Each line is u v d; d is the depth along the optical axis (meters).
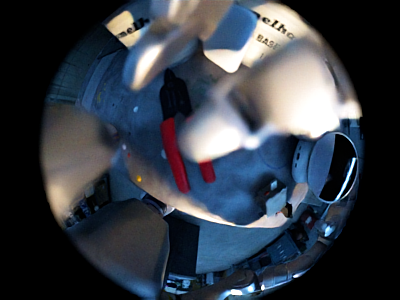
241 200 0.127
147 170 0.128
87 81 0.113
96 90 0.117
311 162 0.075
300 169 0.097
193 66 0.108
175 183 0.128
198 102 0.114
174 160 0.111
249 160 0.120
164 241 0.126
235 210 0.130
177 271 0.308
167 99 0.109
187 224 1.107
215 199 0.128
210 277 1.356
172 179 0.128
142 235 0.102
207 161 0.109
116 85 0.115
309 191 0.131
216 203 0.129
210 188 0.126
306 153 0.090
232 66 0.086
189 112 0.106
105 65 0.103
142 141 0.124
